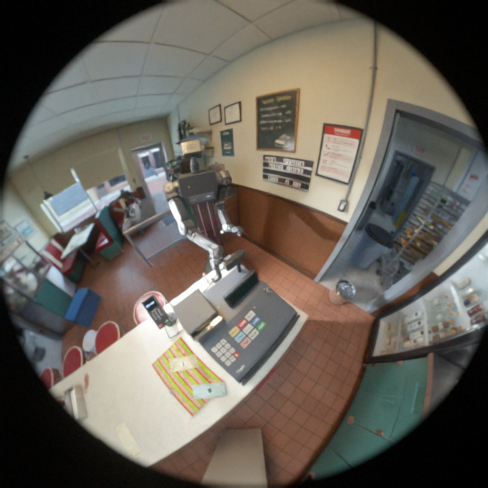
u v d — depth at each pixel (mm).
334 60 309
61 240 1311
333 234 1178
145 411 175
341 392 580
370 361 643
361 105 433
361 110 456
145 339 454
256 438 313
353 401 422
